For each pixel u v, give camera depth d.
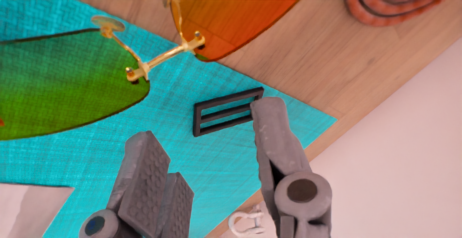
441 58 0.253
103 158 0.163
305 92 0.202
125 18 0.102
